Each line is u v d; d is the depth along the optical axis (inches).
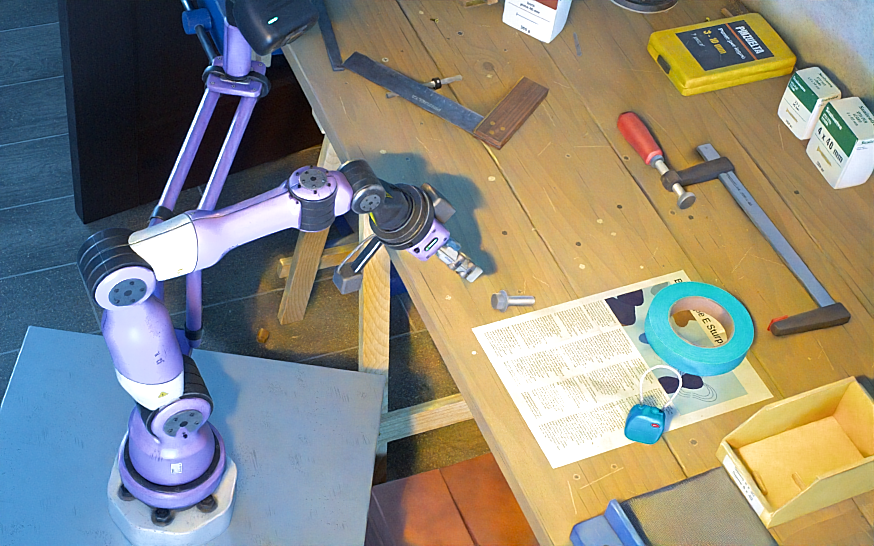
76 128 102.55
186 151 66.13
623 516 59.63
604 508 62.03
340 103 76.53
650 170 76.35
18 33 123.65
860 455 65.62
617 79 80.87
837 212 76.16
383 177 73.35
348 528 68.07
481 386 65.45
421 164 74.33
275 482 69.18
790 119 79.71
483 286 69.42
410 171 73.89
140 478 63.70
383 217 57.58
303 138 117.42
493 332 67.59
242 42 66.48
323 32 79.54
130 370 57.43
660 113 79.46
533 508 61.60
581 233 72.63
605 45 82.71
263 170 116.88
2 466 67.76
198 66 105.12
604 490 62.64
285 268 100.60
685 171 75.50
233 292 108.12
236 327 106.00
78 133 102.96
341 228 112.90
